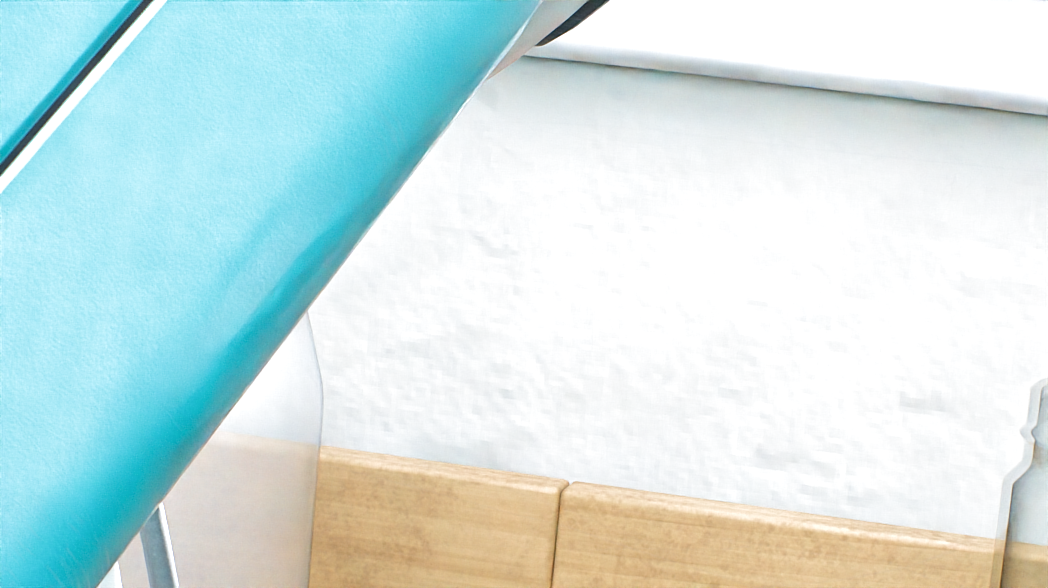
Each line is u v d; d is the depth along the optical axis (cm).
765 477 86.9
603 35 84.3
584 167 86.8
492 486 85.9
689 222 86.3
